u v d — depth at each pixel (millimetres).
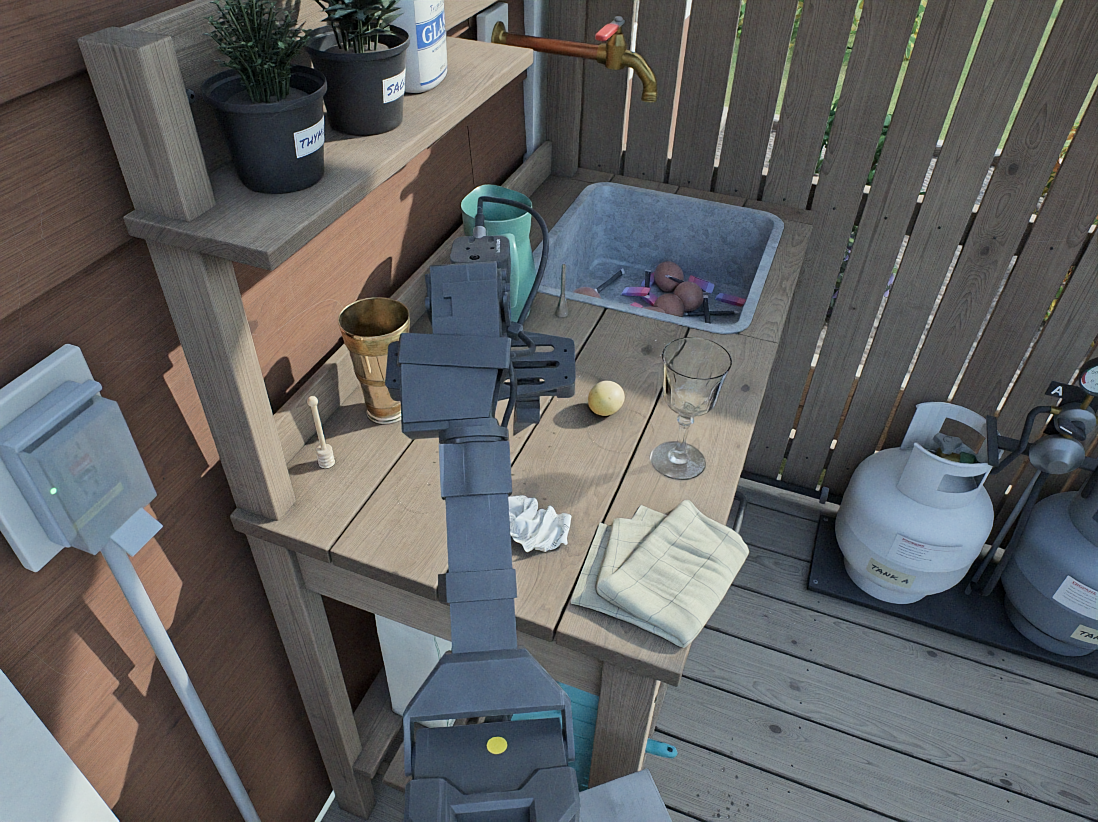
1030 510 1661
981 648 1839
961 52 1407
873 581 1835
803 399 2239
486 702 482
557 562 924
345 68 797
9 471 675
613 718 953
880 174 1581
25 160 654
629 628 859
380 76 812
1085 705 1736
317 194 748
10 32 612
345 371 1112
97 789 927
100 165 719
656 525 963
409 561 921
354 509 979
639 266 1732
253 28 685
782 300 1349
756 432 2085
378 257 1218
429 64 933
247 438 878
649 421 1112
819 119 1561
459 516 507
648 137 1710
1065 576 1649
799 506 2159
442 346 515
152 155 671
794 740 1664
